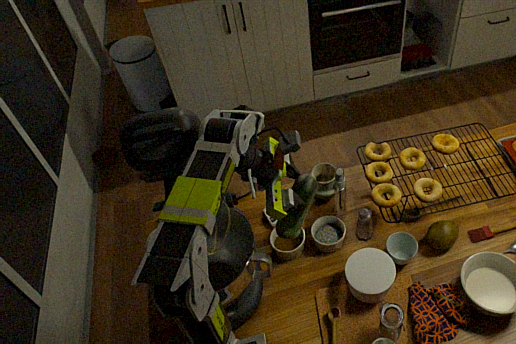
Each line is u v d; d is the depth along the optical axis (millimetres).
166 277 578
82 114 2611
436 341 986
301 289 1079
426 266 1122
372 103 3003
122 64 2665
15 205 2405
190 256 597
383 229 1201
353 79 2845
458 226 1207
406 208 1249
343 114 2924
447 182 1213
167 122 750
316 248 1159
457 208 1250
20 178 2541
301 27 2507
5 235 2271
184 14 2236
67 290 1883
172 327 1015
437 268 1118
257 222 1218
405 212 1240
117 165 2608
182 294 615
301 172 2566
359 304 1048
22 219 2341
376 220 1221
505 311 968
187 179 672
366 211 1145
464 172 1345
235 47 2452
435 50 3236
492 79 3188
